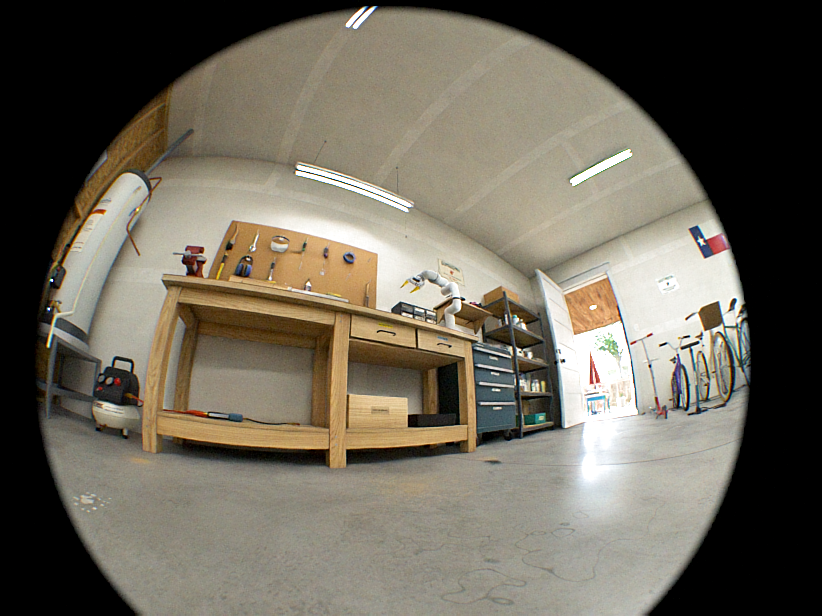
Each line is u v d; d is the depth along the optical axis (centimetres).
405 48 59.2
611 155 106.7
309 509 53.5
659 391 184.5
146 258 107.1
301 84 90.9
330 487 77.0
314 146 174.9
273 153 171.4
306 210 196.1
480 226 306.0
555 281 370.7
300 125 142.9
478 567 26.6
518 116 118.5
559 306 324.7
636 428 118.1
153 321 111.2
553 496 50.4
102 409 52.6
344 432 119.2
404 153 193.9
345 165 208.1
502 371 217.7
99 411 50.7
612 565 13.5
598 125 77.8
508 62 53.0
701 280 95.8
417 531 43.3
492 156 182.4
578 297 421.3
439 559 30.9
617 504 30.5
